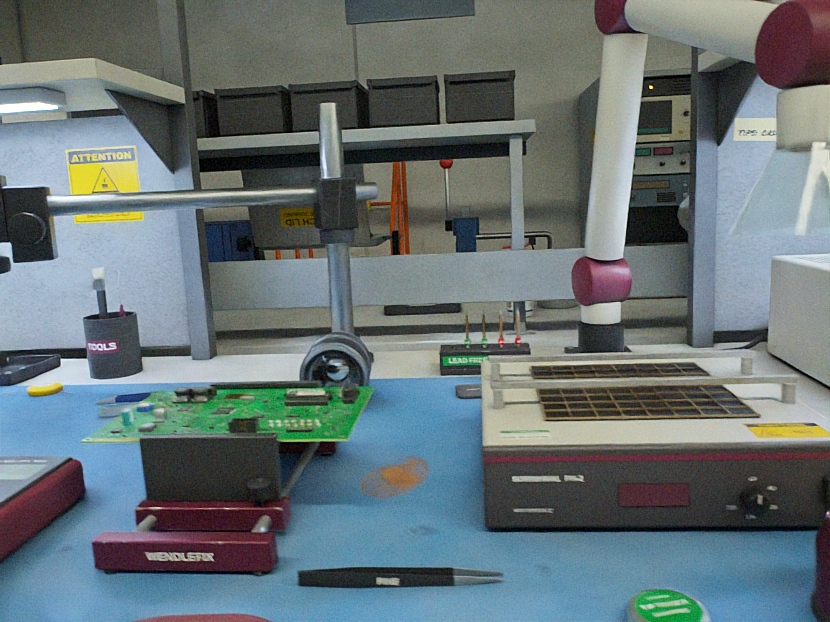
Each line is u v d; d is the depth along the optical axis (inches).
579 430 19.44
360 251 152.97
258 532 17.52
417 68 145.18
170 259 41.03
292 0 145.09
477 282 42.69
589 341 36.40
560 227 148.15
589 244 35.63
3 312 42.60
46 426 29.81
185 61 38.85
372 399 31.57
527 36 142.11
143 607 16.07
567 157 145.53
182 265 40.40
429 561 17.53
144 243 41.01
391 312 53.06
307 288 43.74
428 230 150.81
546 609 15.29
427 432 26.92
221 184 153.20
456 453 24.63
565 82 142.99
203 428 20.45
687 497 18.03
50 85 30.74
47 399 34.03
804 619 14.47
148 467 19.42
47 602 16.43
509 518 18.61
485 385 24.34
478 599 15.79
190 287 40.56
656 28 28.51
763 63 22.25
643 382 21.14
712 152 36.65
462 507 20.42
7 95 30.91
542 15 141.15
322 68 146.94
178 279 41.20
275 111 43.57
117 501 21.92
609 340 36.07
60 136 40.35
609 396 22.20
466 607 15.51
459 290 42.88
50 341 42.64
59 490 20.77
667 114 116.91
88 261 41.52
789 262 33.03
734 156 37.17
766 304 38.36
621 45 31.65
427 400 31.02
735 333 41.85
